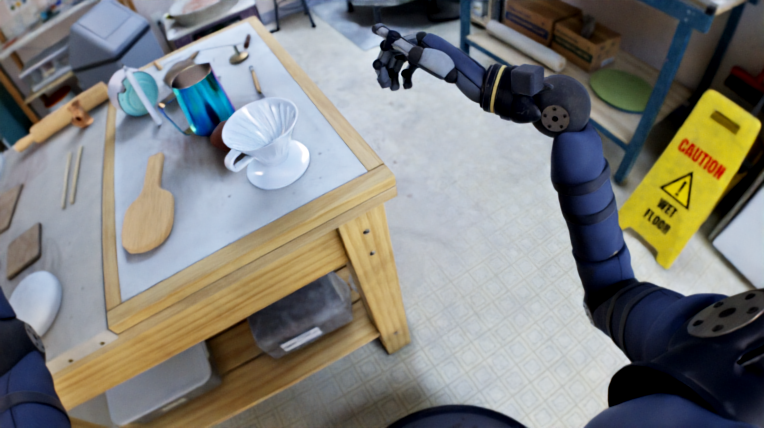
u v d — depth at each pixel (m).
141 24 1.656
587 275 0.467
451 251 1.384
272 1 2.767
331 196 0.530
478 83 0.405
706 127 0.952
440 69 0.409
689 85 1.534
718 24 1.243
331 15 2.786
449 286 1.298
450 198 1.537
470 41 1.924
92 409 1.092
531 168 1.589
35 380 0.246
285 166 0.559
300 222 0.507
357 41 2.446
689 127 1.001
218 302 0.589
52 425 0.218
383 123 1.874
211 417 0.892
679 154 1.058
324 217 0.522
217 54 0.869
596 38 1.545
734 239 1.087
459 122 1.820
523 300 1.230
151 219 0.522
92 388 0.551
